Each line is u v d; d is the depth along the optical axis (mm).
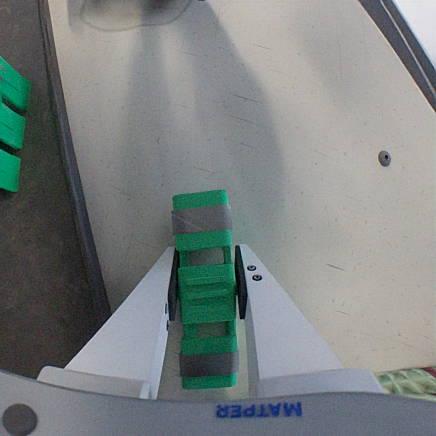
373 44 147
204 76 174
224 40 176
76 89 196
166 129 172
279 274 137
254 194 151
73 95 195
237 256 118
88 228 161
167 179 165
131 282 157
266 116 158
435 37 274
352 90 146
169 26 189
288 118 154
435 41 273
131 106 182
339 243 131
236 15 178
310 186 143
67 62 204
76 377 67
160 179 166
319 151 145
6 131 179
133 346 80
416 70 293
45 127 190
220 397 128
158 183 166
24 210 180
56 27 217
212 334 139
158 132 173
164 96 178
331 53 155
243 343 134
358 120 141
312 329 71
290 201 144
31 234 175
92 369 73
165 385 138
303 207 142
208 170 160
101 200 172
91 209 173
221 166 159
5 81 177
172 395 135
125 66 190
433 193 119
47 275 166
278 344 70
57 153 183
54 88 181
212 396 130
